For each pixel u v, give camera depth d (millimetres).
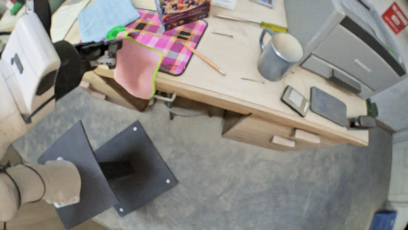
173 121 1084
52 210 622
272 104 339
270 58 295
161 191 928
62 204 366
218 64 365
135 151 1000
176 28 395
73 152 440
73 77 149
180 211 901
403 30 248
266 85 353
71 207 375
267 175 984
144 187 930
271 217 887
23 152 917
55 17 441
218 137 1059
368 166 971
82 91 1135
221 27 404
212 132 1068
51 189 278
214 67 356
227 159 1016
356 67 265
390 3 218
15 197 122
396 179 769
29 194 190
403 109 654
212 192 947
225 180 973
